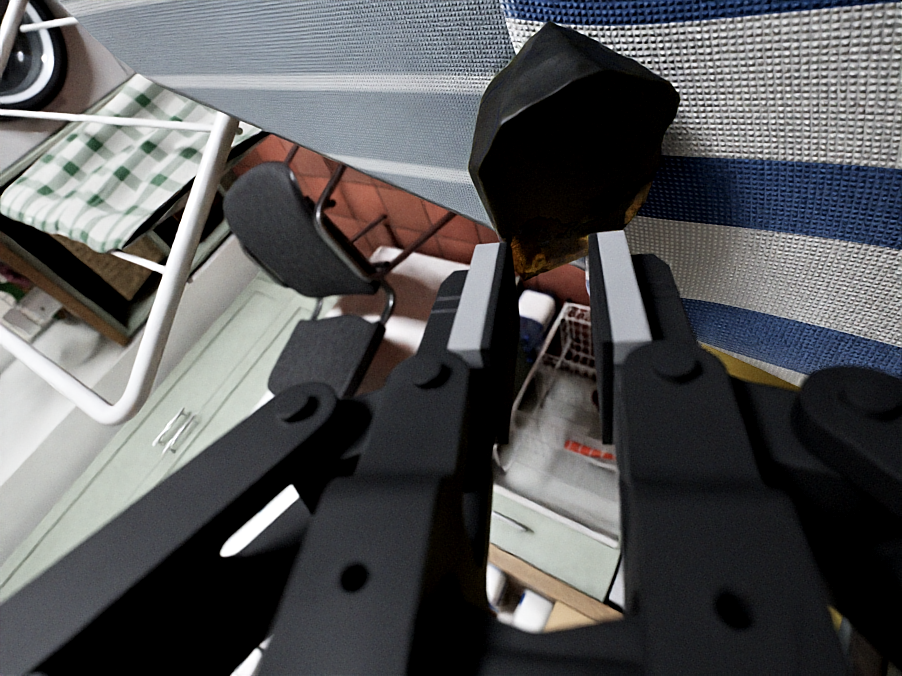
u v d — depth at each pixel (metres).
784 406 0.055
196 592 0.055
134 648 0.050
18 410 1.862
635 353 0.061
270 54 0.166
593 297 0.085
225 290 2.207
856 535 0.052
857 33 0.083
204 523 0.053
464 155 0.159
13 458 1.706
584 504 1.744
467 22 0.121
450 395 0.062
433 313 0.087
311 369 1.403
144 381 0.338
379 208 1.807
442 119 0.151
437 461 0.054
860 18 0.082
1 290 1.832
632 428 0.051
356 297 1.789
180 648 0.055
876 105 0.090
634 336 0.065
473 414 0.066
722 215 0.127
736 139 0.109
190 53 0.188
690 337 0.068
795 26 0.087
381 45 0.140
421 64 0.138
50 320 2.155
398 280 1.782
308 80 0.167
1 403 1.919
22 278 1.599
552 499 1.785
